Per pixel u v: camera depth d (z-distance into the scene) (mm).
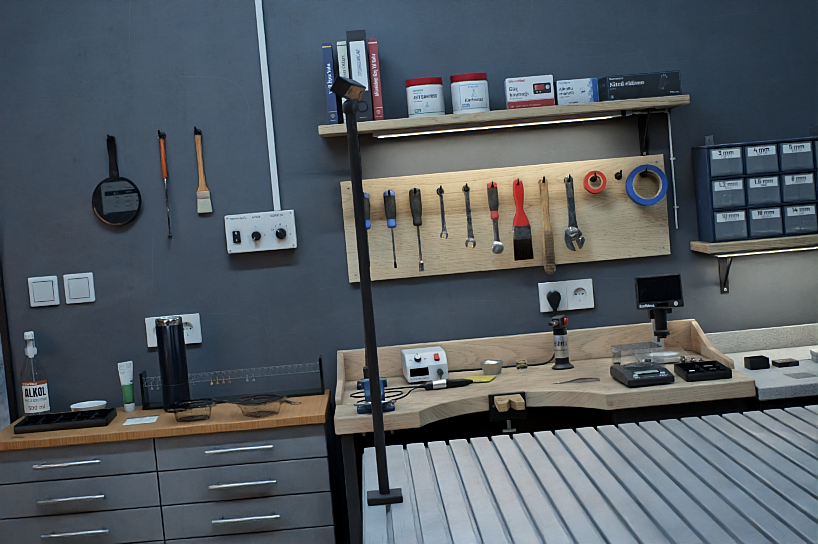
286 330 3605
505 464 2395
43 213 3566
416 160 3580
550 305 3585
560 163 3574
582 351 3584
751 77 3585
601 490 2140
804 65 3586
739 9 3571
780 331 3601
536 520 1987
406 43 3557
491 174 3571
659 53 3574
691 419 2646
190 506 3221
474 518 2053
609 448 2445
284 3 3541
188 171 3568
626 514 1975
